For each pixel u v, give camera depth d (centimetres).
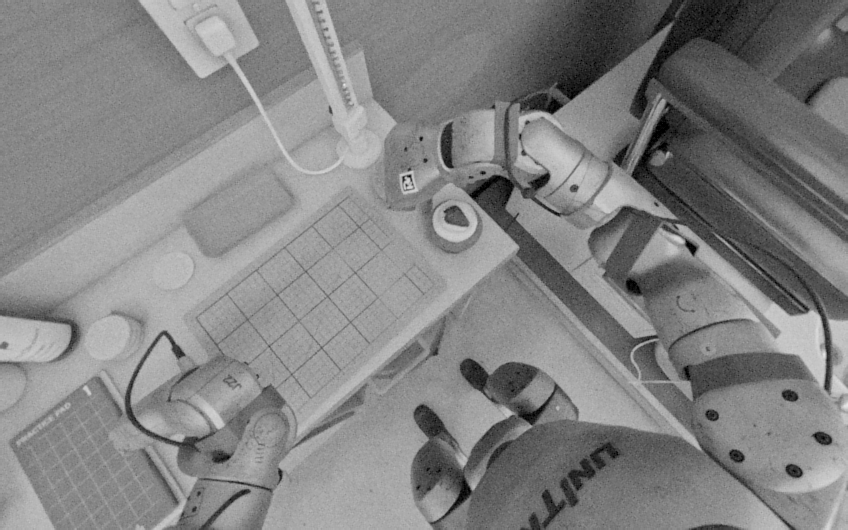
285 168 54.4
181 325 47.5
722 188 67.1
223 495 24.6
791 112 45.9
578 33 96.1
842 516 88.3
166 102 39.4
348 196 52.8
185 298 48.5
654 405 115.4
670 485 20.6
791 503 19.2
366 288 48.8
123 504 40.2
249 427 27.5
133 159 41.7
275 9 39.8
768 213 64.6
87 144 37.3
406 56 59.0
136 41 33.6
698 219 76.4
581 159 30.6
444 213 45.4
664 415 114.5
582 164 30.4
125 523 39.7
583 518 21.7
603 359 124.0
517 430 52.8
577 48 103.1
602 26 103.3
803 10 44.5
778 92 46.9
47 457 41.6
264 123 48.0
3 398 42.8
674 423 113.9
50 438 42.1
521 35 77.8
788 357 22.3
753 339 23.8
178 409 26.5
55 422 42.6
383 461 120.1
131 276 49.3
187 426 26.7
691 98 50.3
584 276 120.8
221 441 26.4
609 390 127.2
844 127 66.2
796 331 83.7
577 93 134.3
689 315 26.5
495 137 29.1
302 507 116.1
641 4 110.6
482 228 47.0
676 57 50.0
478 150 29.2
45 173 36.7
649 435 25.1
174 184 45.8
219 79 41.4
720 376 23.2
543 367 129.3
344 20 46.5
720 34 53.1
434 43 61.2
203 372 27.5
